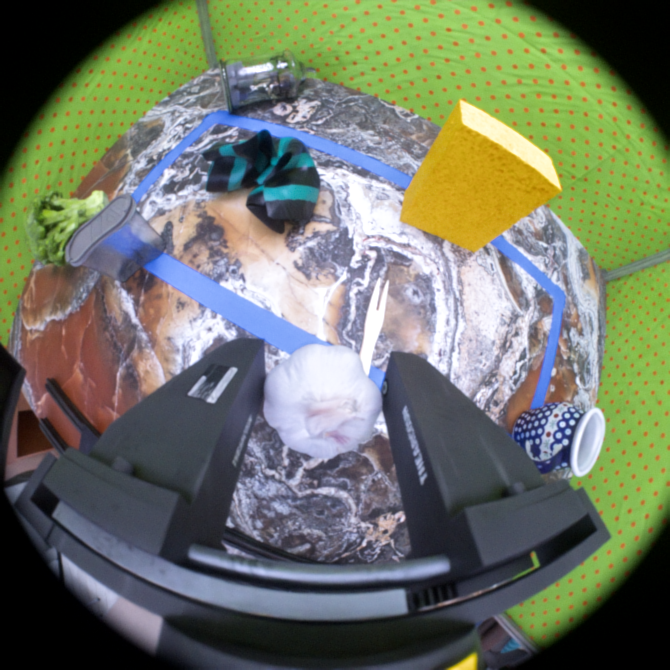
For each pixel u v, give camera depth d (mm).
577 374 364
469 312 336
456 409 72
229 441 59
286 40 278
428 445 58
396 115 386
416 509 54
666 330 211
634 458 202
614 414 301
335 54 303
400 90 352
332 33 249
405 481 65
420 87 325
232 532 238
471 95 290
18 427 437
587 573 139
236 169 257
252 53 320
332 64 332
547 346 355
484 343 333
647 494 130
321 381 87
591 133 192
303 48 298
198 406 59
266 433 275
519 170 175
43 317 227
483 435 61
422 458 58
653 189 156
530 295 363
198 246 293
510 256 367
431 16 157
